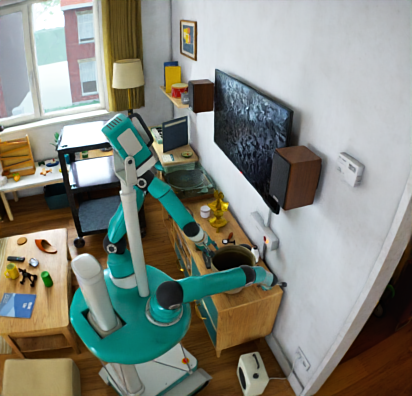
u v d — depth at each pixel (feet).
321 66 3.894
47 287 6.667
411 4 2.217
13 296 6.297
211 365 6.622
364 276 3.754
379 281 3.586
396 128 2.914
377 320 7.336
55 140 10.696
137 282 4.364
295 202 4.377
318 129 4.287
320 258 4.735
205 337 7.290
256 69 5.645
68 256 8.765
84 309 4.260
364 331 7.099
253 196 6.831
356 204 3.776
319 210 4.604
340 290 4.297
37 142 11.463
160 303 3.772
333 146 4.040
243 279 4.208
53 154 11.952
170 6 10.400
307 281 5.188
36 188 12.355
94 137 8.629
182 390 5.604
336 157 4.021
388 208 3.228
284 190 4.260
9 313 5.876
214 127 7.713
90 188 8.858
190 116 10.436
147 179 4.218
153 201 12.152
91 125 9.444
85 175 9.382
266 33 5.005
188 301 3.854
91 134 8.824
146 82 11.723
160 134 11.298
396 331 6.928
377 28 2.770
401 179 2.974
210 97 7.652
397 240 3.195
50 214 11.369
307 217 4.951
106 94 11.464
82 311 4.241
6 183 10.435
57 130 11.519
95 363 6.512
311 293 5.099
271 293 5.934
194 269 7.031
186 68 9.932
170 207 4.338
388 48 2.719
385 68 2.849
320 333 4.911
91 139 8.516
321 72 3.928
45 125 11.137
